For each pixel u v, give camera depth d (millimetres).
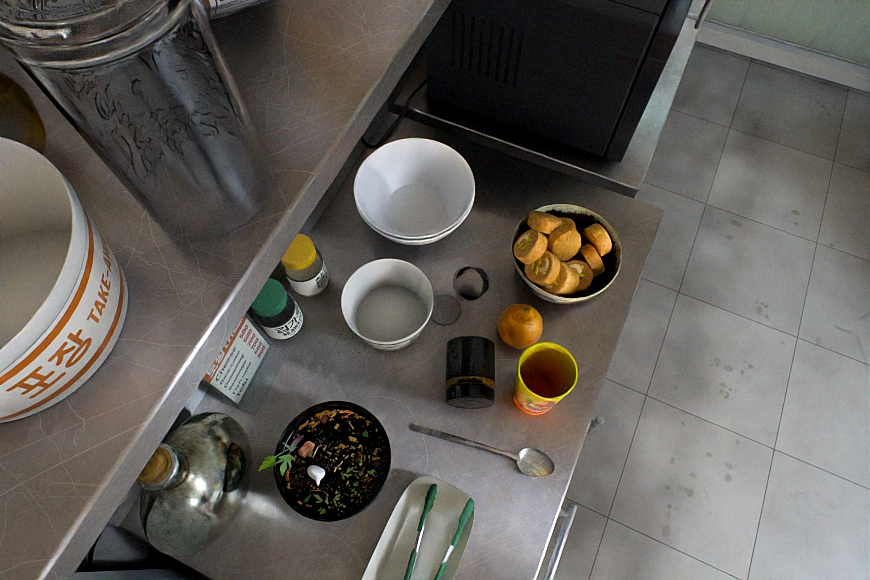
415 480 791
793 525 1614
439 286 946
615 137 987
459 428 845
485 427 846
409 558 764
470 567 766
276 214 345
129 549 885
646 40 808
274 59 401
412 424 846
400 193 999
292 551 776
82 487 278
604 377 878
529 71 946
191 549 681
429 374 881
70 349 271
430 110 1110
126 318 317
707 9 1081
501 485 810
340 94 386
